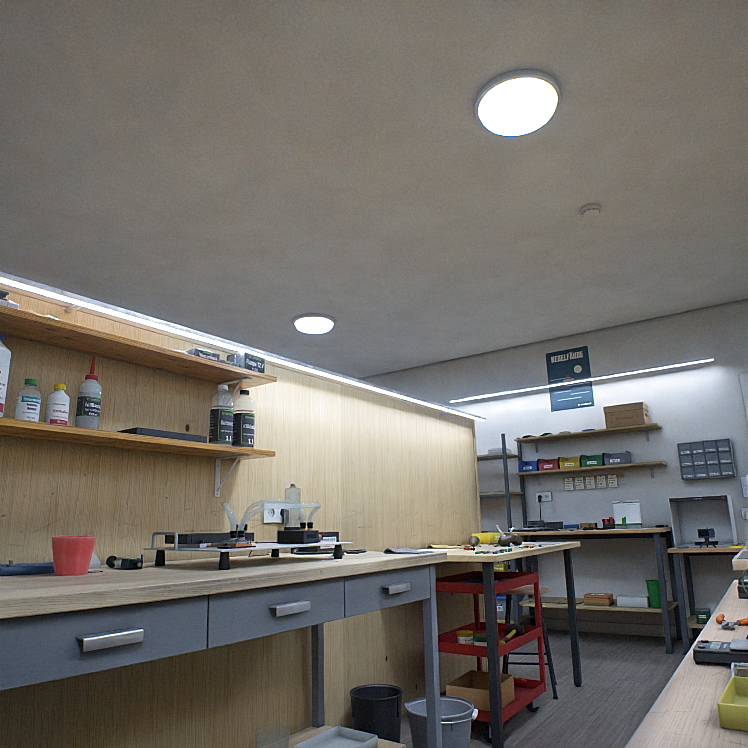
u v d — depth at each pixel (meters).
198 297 4.395
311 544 1.870
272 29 1.995
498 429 5.807
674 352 4.945
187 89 2.266
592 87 2.304
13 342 1.665
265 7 1.902
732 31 2.007
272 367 2.555
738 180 2.965
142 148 2.621
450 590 2.772
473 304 4.686
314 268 3.952
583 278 4.213
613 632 4.798
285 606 1.475
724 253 3.826
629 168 2.864
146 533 1.922
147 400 2.011
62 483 1.718
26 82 2.175
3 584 1.170
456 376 6.212
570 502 5.243
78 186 2.894
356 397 3.033
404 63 2.170
